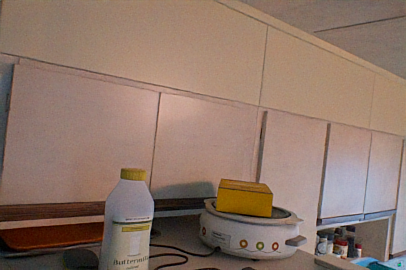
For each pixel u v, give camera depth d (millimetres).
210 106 1108
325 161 1571
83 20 852
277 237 860
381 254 2105
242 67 1211
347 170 1691
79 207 851
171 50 1020
